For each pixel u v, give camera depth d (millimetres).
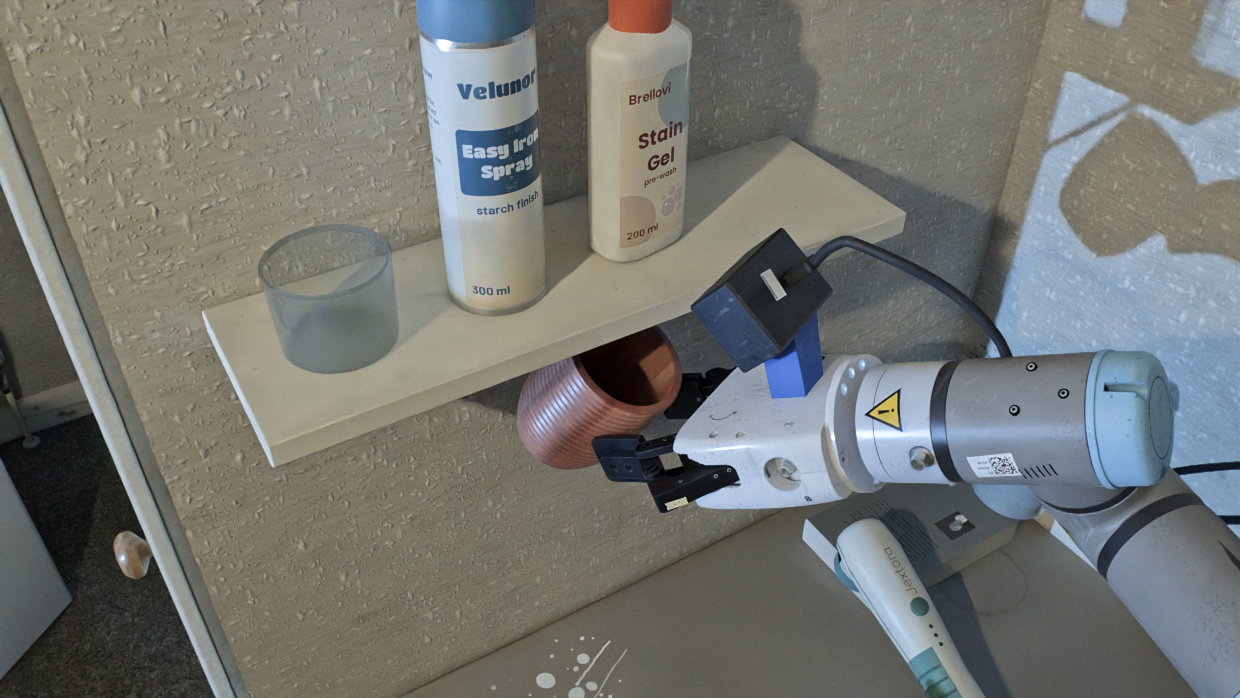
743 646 913
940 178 890
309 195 579
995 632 925
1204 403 838
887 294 942
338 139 570
